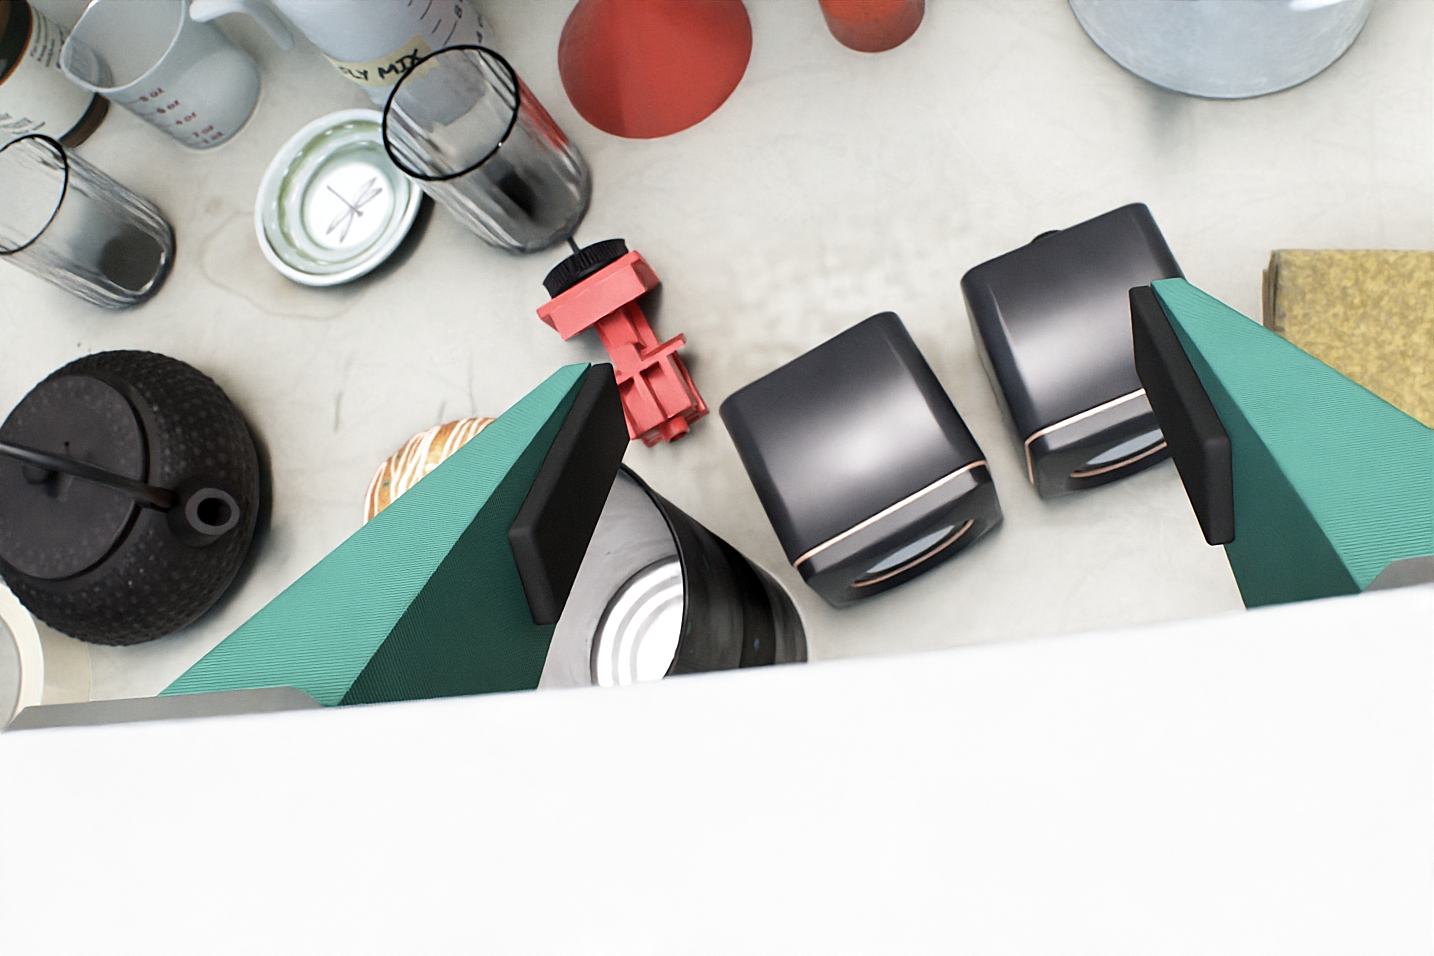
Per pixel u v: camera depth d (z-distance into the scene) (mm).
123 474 613
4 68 695
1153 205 603
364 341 692
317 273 688
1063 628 574
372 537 93
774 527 533
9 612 670
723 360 640
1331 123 590
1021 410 515
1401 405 525
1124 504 578
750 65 671
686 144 670
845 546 520
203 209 739
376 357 688
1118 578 572
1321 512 69
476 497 97
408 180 692
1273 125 597
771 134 659
